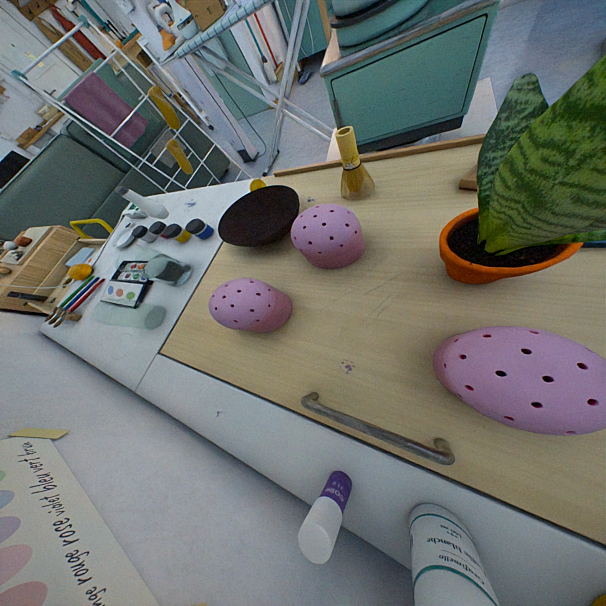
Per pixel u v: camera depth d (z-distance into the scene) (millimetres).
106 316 514
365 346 259
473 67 331
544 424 125
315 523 150
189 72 1435
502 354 140
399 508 190
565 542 152
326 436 235
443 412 206
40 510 163
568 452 168
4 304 796
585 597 141
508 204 136
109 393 371
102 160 1387
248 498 219
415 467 199
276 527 195
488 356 144
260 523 195
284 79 1186
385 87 366
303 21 1036
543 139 99
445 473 188
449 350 173
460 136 477
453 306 240
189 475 232
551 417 122
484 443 187
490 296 231
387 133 446
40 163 1179
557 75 1178
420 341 238
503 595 152
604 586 140
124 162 1480
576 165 93
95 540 152
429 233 287
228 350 334
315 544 145
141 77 1455
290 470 235
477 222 202
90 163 1340
